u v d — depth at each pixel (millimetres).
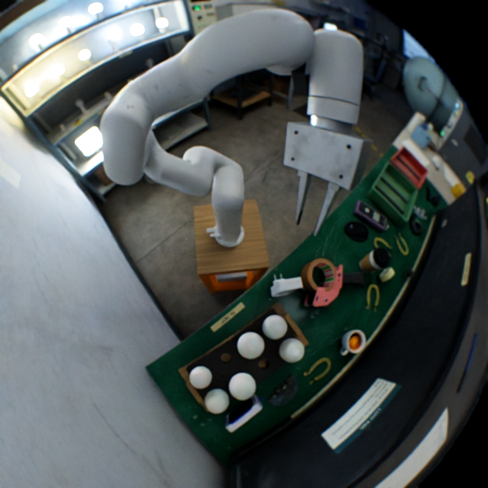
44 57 645
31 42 457
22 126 860
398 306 383
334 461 172
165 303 1370
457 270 198
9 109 730
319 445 237
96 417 278
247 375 398
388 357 287
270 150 1618
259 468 279
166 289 1401
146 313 1002
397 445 100
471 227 166
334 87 130
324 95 146
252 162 1606
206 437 435
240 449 394
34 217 546
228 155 1686
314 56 119
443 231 331
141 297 1121
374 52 1246
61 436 187
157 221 1598
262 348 392
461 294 156
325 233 548
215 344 522
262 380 438
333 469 156
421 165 470
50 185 860
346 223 532
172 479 264
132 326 742
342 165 188
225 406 370
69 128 1083
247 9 645
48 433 173
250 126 1779
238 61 129
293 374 449
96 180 1810
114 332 589
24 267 377
